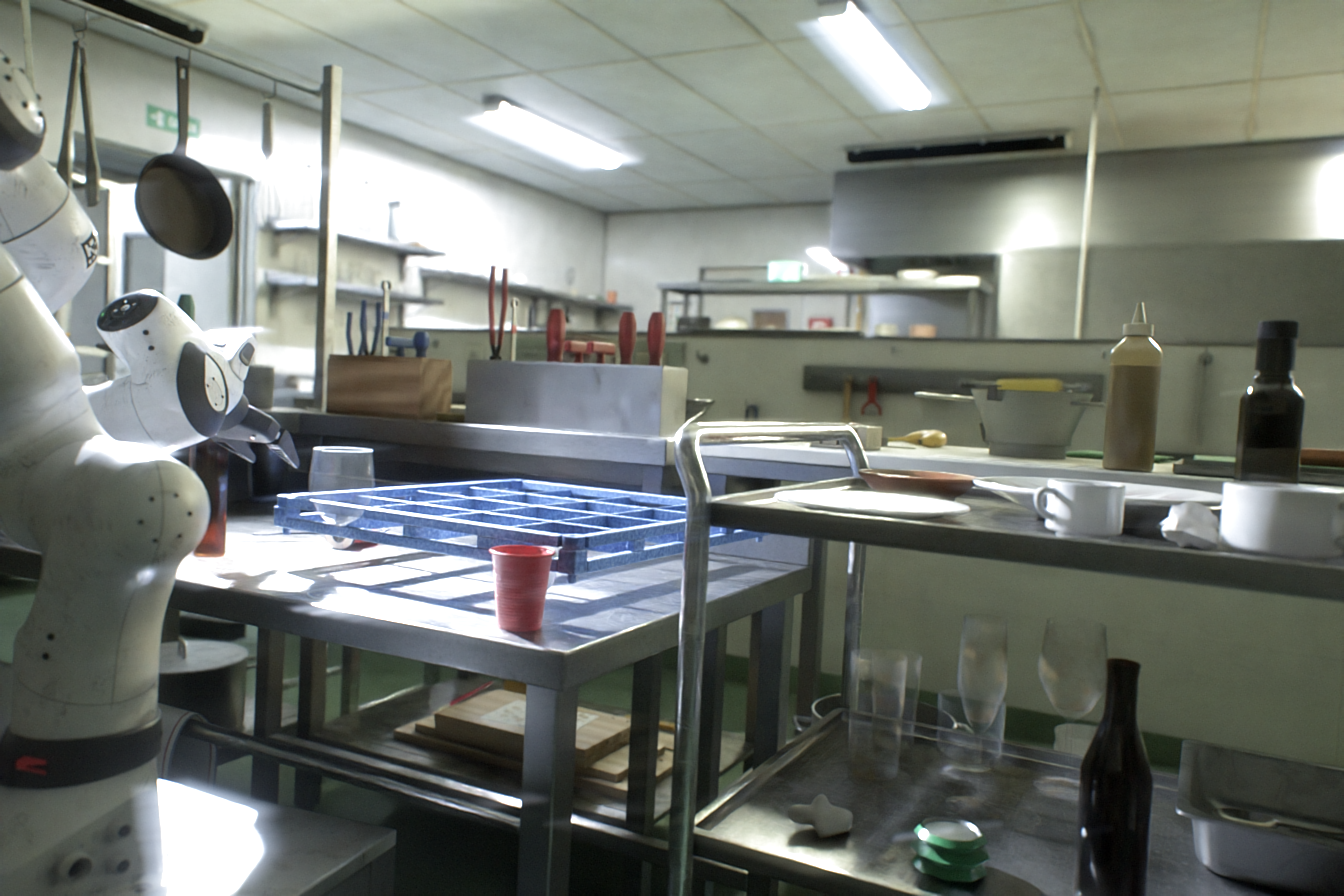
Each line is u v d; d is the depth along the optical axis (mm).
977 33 4238
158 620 906
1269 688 2756
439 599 1211
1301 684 2722
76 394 891
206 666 2176
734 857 996
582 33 4462
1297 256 4535
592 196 8125
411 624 1087
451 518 1302
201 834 1009
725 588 1374
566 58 4805
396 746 2182
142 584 853
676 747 996
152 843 902
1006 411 1754
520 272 7809
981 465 1534
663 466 1792
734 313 8332
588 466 1883
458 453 2027
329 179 2292
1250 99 4953
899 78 4584
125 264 6094
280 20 4522
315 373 2324
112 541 808
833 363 3306
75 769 856
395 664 3538
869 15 4096
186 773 1369
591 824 1767
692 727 991
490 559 1177
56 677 856
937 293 5385
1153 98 4993
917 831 995
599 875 2073
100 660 865
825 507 987
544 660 1006
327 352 2318
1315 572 767
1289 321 941
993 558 877
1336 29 4058
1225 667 2802
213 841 996
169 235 2067
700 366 3532
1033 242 6234
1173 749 2863
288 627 1173
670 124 5863
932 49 4447
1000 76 4761
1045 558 855
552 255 8165
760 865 984
